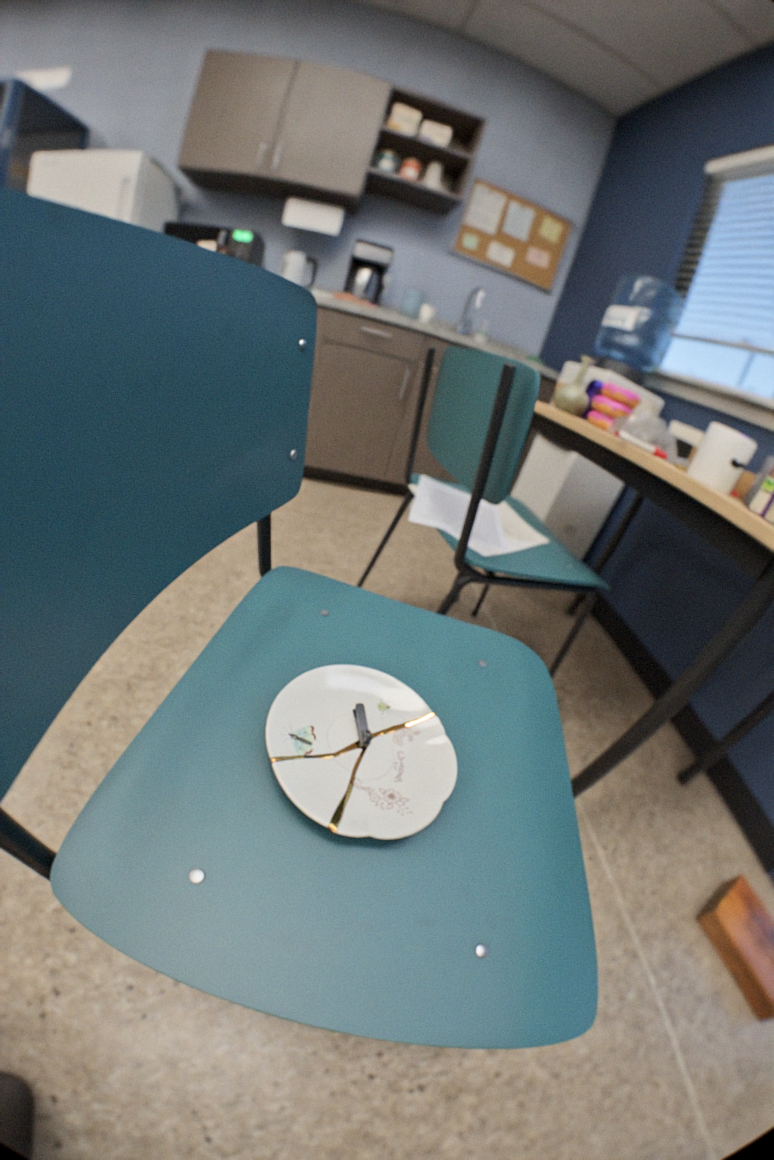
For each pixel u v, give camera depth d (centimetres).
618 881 59.5
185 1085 22.1
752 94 52.6
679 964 42.9
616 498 149.7
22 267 8.8
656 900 55.5
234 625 38.9
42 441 12.7
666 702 49.1
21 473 12.0
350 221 164.4
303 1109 22.9
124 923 14.6
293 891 20.0
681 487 48.2
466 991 15.8
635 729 53.6
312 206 142.5
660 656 117.6
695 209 98.7
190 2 73.0
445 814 27.7
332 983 15.4
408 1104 25.0
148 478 21.1
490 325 205.2
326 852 23.0
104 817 19.5
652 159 110.9
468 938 19.1
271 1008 13.3
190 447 24.5
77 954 31.6
